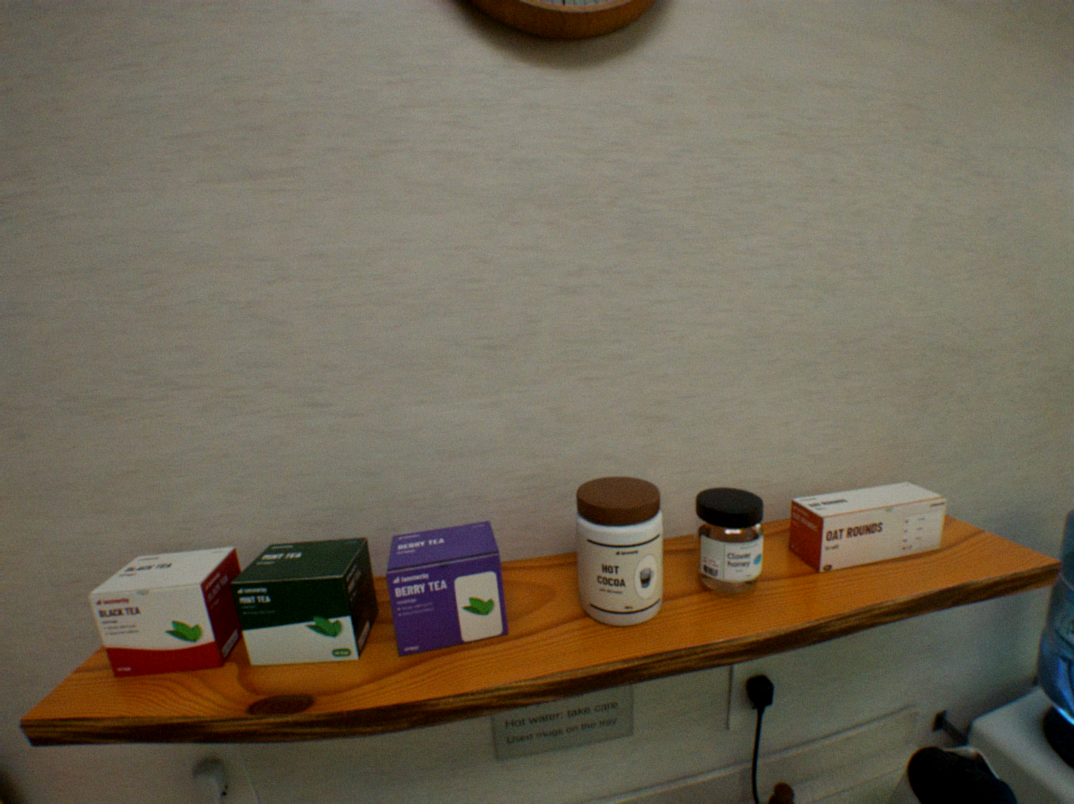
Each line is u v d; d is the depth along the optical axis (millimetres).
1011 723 609
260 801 515
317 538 482
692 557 499
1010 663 716
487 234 467
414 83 434
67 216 395
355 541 409
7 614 434
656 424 527
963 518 635
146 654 333
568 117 463
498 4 407
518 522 517
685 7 465
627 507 372
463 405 488
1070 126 577
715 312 520
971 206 561
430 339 473
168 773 491
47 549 434
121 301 416
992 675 711
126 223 407
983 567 412
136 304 420
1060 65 560
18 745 454
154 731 294
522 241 474
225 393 446
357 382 467
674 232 499
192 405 442
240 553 471
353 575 373
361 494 484
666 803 600
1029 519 666
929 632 659
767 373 542
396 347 468
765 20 481
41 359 409
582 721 566
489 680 335
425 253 460
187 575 351
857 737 648
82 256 403
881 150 527
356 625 365
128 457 438
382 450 481
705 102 483
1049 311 613
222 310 435
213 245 425
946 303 574
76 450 427
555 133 463
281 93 415
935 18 515
